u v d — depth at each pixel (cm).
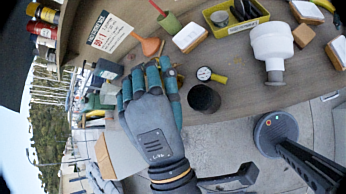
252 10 19.8
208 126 108.9
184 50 32.3
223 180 8.8
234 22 25.2
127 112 10.6
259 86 21.3
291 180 40.4
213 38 30.1
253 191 63.6
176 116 11.4
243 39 24.0
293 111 56.1
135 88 11.1
